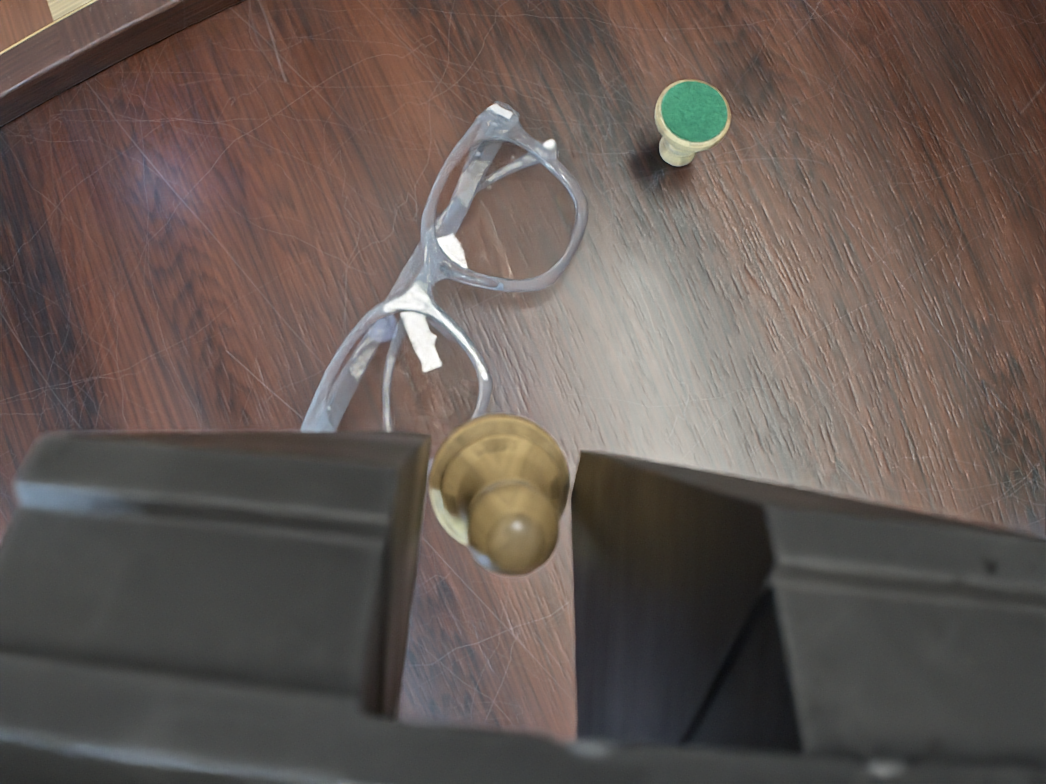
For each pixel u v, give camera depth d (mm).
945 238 290
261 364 327
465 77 310
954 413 294
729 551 65
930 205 290
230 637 53
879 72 289
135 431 335
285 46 319
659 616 84
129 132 329
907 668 52
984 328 290
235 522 58
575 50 304
